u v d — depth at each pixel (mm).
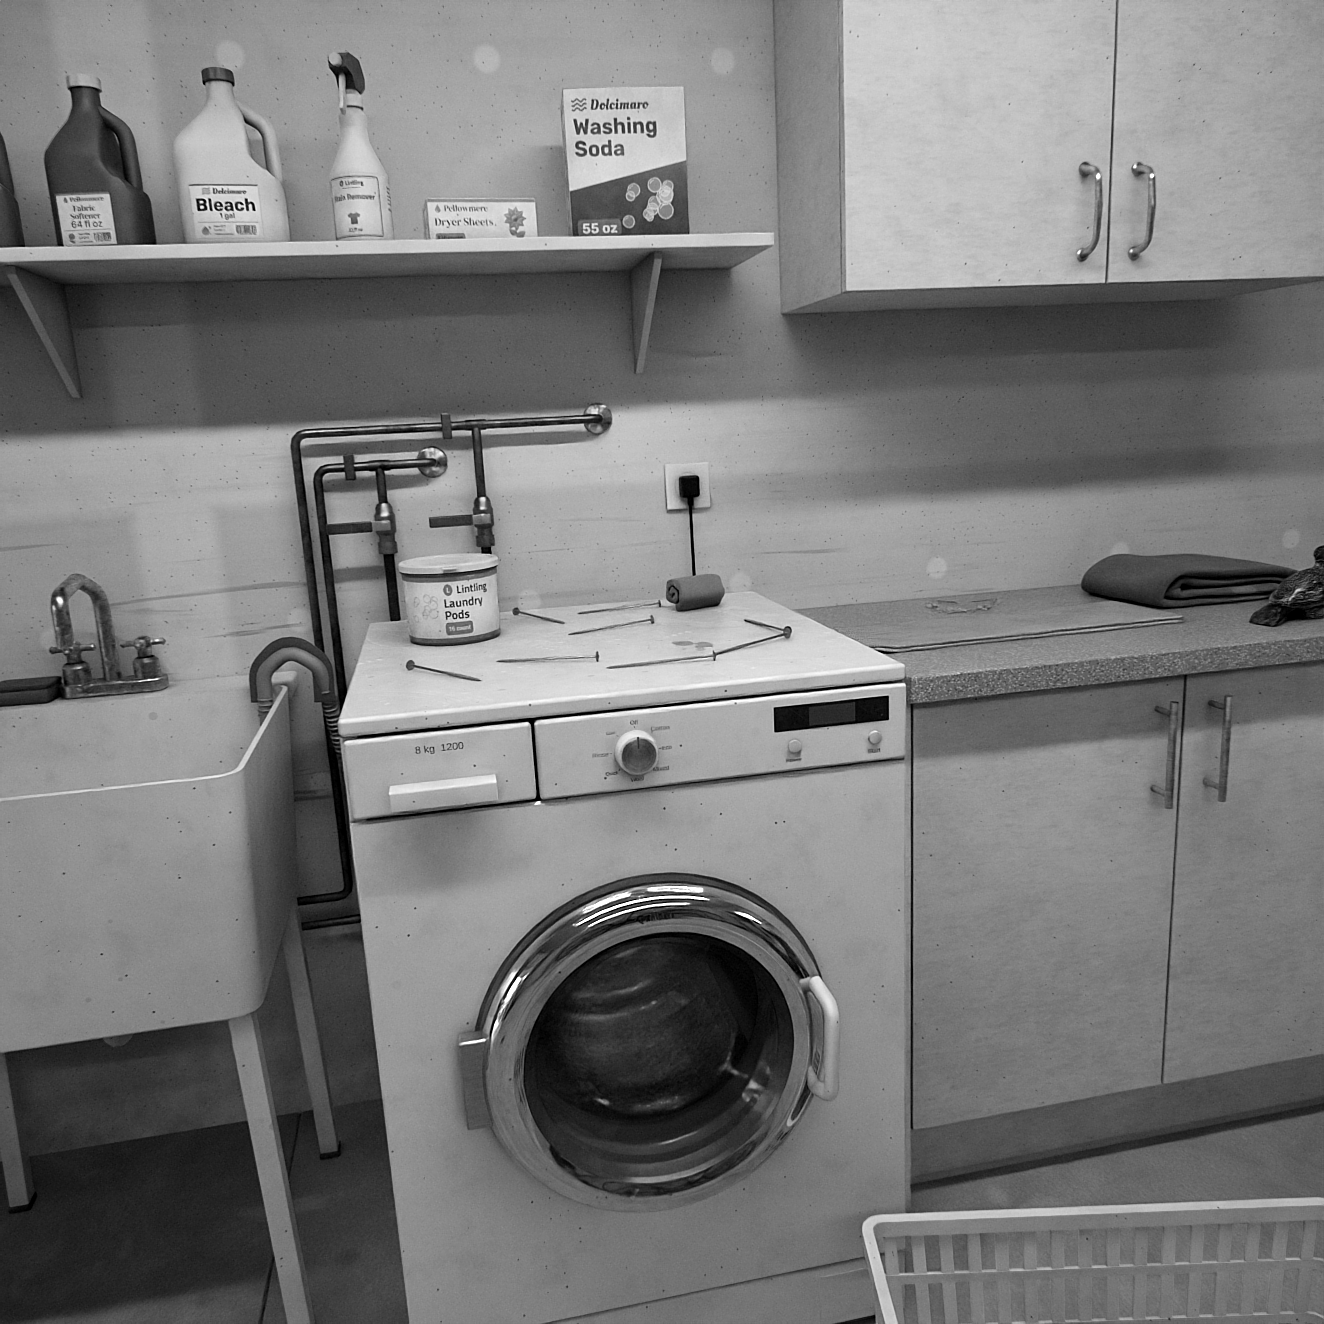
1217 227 1764
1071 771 1640
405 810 1213
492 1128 1323
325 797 1982
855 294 1704
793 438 2022
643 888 1299
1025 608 1972
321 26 1727
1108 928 1713
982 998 1691
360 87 1633
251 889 1392
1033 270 1715
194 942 1371
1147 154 1714
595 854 1303
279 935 1599
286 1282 1518
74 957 1344
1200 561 2055
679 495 1991
